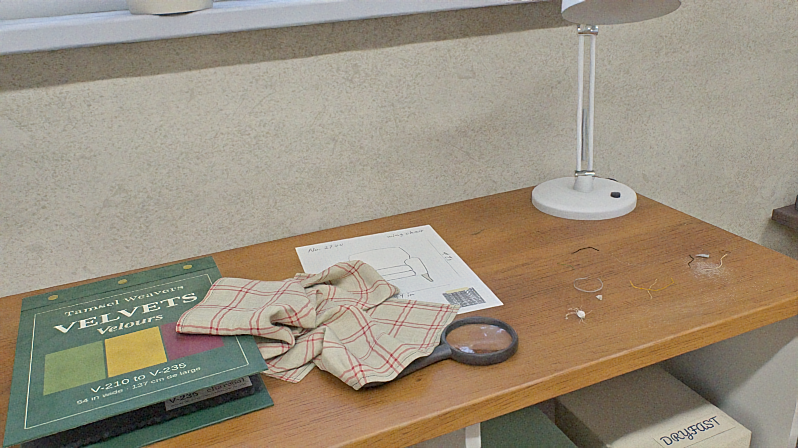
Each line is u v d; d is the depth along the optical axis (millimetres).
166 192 982
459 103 1122
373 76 1047
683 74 1289
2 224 911
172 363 669
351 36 1013
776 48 1362
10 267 933
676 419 1003
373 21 1018
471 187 1186
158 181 973
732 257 911
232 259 999
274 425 642
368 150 1085
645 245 962
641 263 910
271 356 726
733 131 1392
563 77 1185
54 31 817
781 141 1458
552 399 1299
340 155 1069
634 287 850
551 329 770
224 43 945
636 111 1274
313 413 655
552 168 1241
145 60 913
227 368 656
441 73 1091
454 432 724
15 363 686
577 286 861
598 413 1027
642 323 771
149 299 799
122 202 963
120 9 963
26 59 858
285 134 1023
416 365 701
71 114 900
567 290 853
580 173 1111
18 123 879
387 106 1073
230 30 896
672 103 1303
